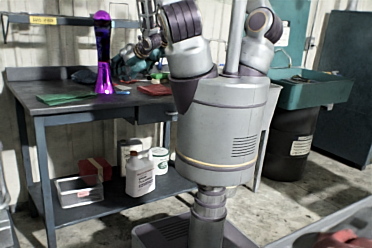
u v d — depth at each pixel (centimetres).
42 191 161.4
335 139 345.0
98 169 214.4
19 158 210.6
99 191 206.5
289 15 292.3
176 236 166.6
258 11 126.3
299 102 246.8
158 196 209.1
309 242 85.1
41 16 159.1
